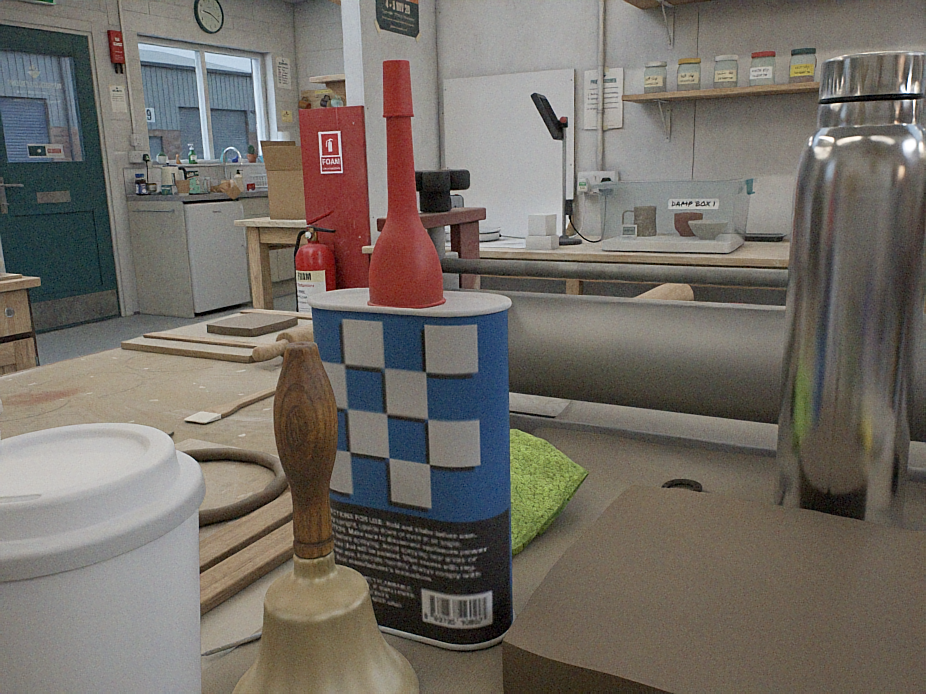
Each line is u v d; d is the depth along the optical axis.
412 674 0.366
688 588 0.388
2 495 0.251
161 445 0.289
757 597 0.378
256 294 3.512
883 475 0.468
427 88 3.320
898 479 0.474
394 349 0.373
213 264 6.290
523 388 0.701
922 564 0.404
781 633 0.349
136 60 6.273
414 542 0.392
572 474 0.542
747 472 0.605
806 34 2.702
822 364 0.464
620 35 2.990
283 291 7.172
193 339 1.451
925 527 0.512
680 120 2.950
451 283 0.770
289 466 0.328
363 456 0.394
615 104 3.042
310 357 0.323
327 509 0.340
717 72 2.726
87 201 6.016
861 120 0.437
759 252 2.483
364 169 2.997
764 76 2.646
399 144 0.370
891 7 2.574
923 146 0.433
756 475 0.599
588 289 3.253
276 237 3.405
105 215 6.157
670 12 2.886
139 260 6.361
